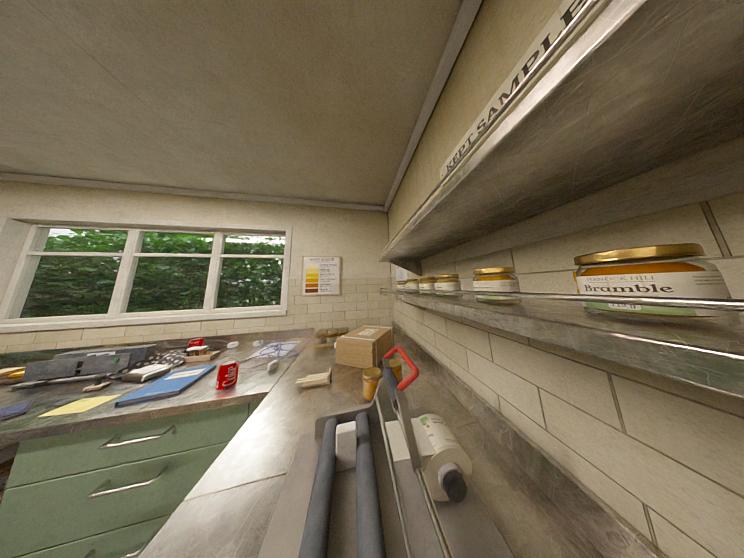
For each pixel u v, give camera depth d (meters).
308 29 0.476
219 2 0.427
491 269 0.206
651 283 0.093
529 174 0.183
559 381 0.270
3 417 0.481
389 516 0.230
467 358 0.488
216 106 0.667
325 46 0.510
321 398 0.535
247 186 1.189
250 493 0.291
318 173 1.075
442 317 0.622
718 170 0.150
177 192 1.174
